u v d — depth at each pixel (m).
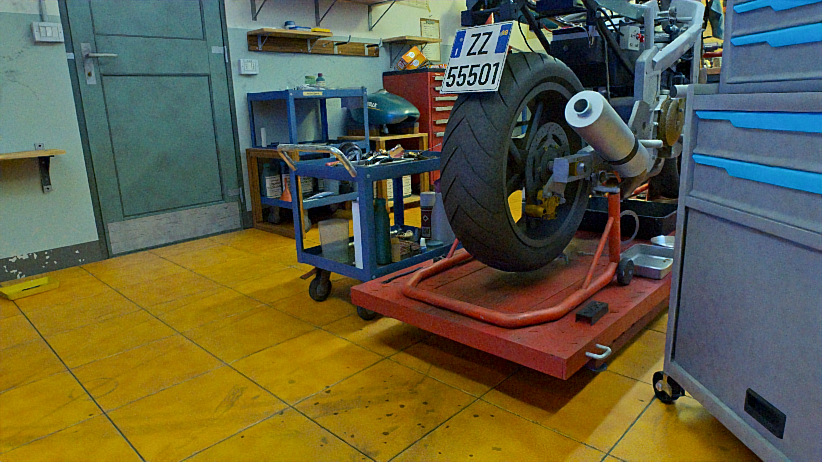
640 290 1.446
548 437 1.146
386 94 3.507
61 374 1.499
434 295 1.384
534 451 1.102
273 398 1.342
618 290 1.452
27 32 2.312
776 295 0.888
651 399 1.273
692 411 1.216
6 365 1.562
